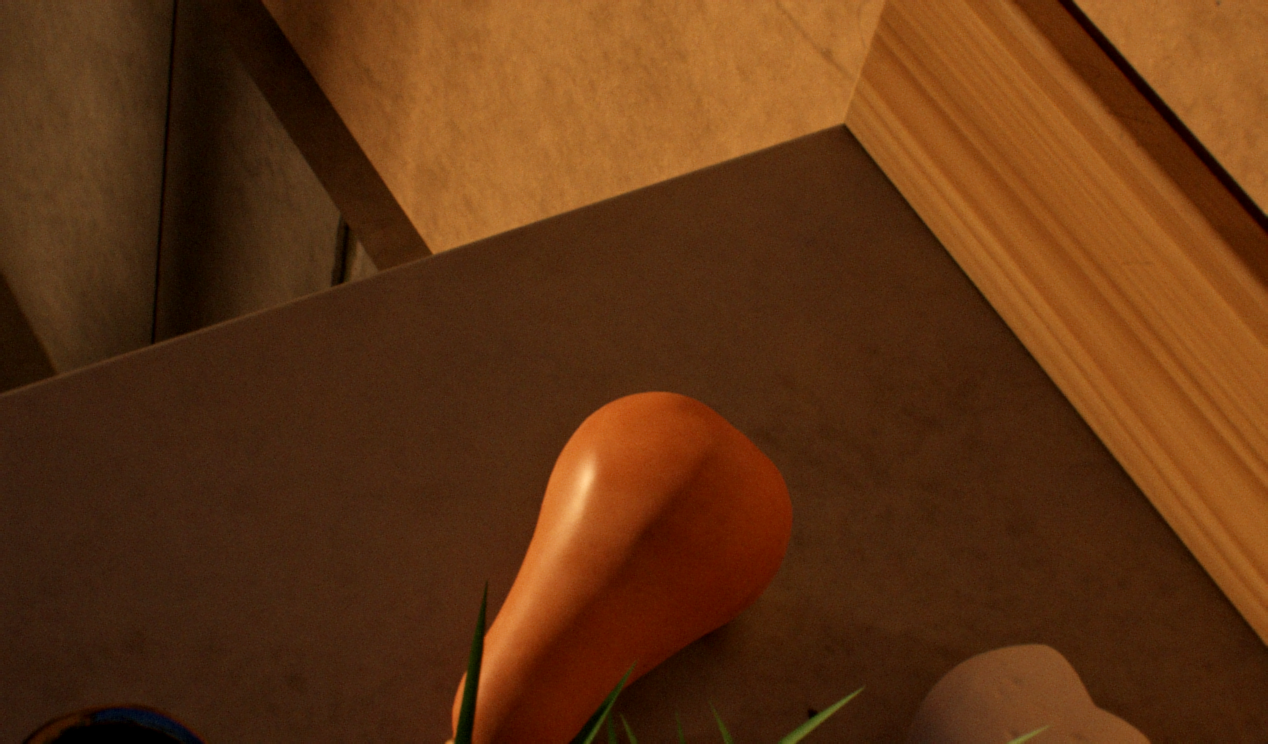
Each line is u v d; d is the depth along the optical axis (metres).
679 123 1.005
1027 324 0.811
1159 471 0.777
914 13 0.812
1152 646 0.753
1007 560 0.763
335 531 0.723
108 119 1.521
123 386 0.741
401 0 1.190
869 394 0.794
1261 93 0.720
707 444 0.682
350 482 0.735
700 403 0.703
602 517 0.676
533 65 1.096
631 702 0.706
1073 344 0.794
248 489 0.727
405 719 0.689
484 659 0.672
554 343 0.782
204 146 1.392
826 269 0.824
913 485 0.774
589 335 0.787
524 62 1.103
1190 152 0.744
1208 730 0.737
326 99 1.301
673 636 0.684
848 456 0.776
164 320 1.548
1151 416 0.772
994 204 0.807
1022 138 0.784
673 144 1.014
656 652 0.684
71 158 1.610
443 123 1.192
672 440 0.681
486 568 0.725
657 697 0.709
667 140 1.017
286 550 0.716
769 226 0.831
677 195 0.832
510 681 0.665
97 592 0.696
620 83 1.036
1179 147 0.744
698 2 0.965
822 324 0.808
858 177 0.853
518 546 0.732
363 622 0.706
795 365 0.795
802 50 0.914
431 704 0.693
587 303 0.795
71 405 0.733
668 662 0.717
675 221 0.824
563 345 0.783
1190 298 0.739
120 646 0.686
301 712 0.684
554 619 0.670
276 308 0.770
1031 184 0.787
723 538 0.678
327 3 1.265
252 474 0.730
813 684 0.721
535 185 1.130
